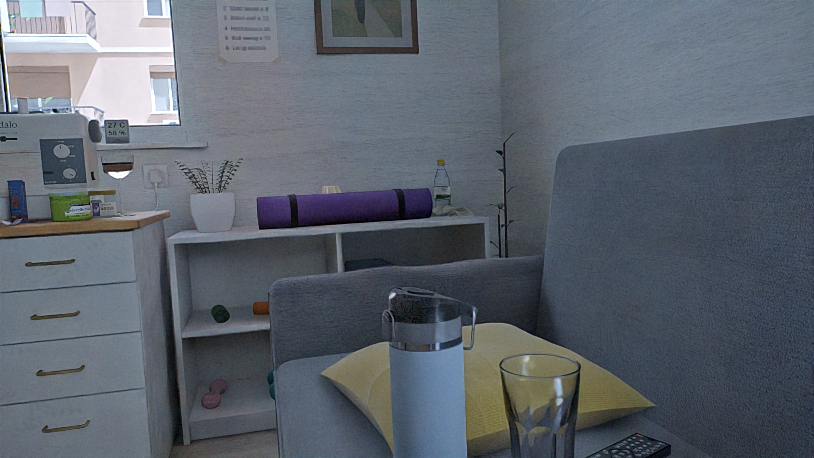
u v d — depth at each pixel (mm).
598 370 887
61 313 1498
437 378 610
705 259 929
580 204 1295
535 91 2182
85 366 1519
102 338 1525
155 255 1828
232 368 2265
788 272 784
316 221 2053
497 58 2472
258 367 2288
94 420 1533
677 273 989
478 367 849
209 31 2194
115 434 1548
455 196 2468
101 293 1517
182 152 2200
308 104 2299
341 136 2338
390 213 2121
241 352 2269
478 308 1451
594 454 748
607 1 1713
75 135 1671
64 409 1514
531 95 2215
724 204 902
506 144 2463
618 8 1665
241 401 2054
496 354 892
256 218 2280
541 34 2109
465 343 973
